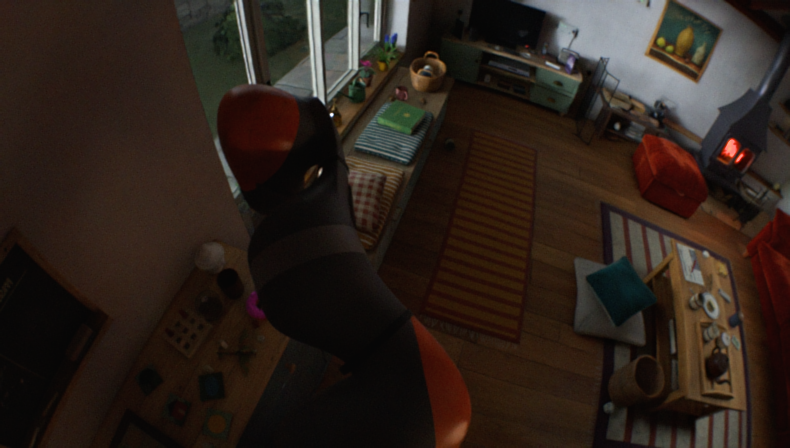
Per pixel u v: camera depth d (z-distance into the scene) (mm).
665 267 1903
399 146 2073
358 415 297
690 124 2868
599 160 2938
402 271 2157
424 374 328
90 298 720
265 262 353
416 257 2220
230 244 1346
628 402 1543
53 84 460
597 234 2388
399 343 338
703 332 1405
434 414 309
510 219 2427
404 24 2643
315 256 345
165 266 1001
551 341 1897
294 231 352
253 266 369
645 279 2106
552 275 2168
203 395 891
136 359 937
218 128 407
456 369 354
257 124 392
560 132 3147
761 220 2683
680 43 2303
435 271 2158
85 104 558
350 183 1699
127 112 684
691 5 1960
